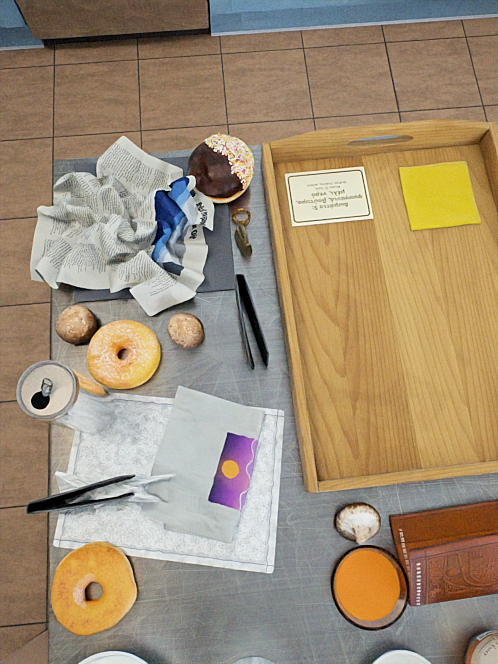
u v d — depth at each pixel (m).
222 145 0.671
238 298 0.604
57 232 0.703
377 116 1.819
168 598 0.585
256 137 1.793
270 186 0.678
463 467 0.567
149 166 0.690
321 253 0.690
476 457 0.619
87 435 0.629
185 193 0.651
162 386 0.650
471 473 0.565
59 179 0.681
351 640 0.574
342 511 0.586
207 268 0.688
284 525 0.606
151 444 0.627
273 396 0.647
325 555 0.598
